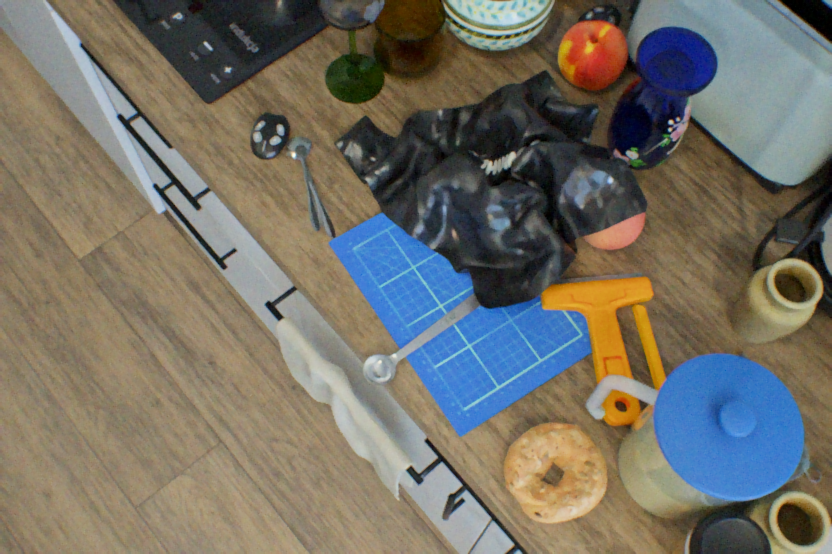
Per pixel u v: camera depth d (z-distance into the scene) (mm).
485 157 956
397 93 994
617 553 810
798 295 860
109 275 1872
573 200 879
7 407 1759
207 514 1690
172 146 1060
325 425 1761
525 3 932
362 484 1719
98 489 1703
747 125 903
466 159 885
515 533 834
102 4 1031
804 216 948
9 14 1680
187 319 1839
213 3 1029
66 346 1810
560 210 878
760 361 884
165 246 1901
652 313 901
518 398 860
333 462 1734
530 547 820
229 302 1856
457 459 839
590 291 892
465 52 1018
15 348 1806
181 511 1691
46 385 1778
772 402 702
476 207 865
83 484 1706
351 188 947
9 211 1924
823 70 796
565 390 868
